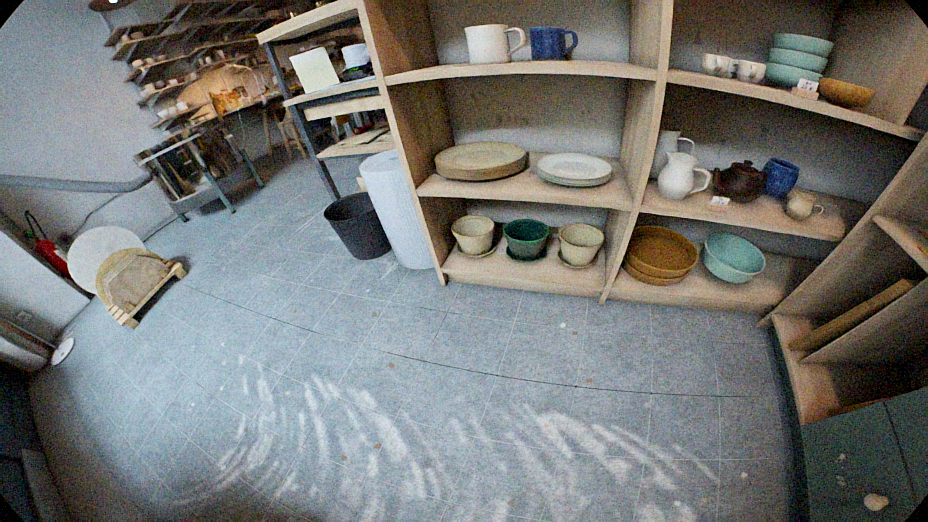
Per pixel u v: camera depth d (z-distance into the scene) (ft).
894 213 0.976
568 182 2.201
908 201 0.864
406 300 3.507
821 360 1.590
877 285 1.414
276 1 6.797
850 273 1.488
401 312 3.372
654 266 2.772
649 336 2.700
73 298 3.913
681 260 2.780
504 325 3.083
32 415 1.864
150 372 2.787
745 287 2.533
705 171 1.720
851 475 0.687
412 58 1.958
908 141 1.083
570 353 2.716
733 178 1.815
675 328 2.706
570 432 2.093
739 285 2.572
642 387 2.291
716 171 1.810
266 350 3.070
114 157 5.165
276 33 2.353
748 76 1.191
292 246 4.717
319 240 4.737
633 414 2.106
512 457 1.989
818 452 1.018
